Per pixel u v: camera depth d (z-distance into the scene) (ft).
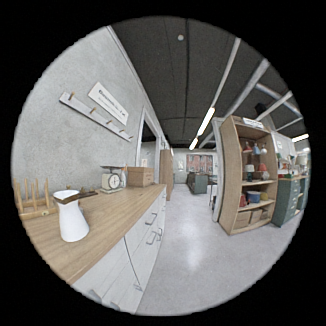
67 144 0.727
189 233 2.714
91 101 0.960
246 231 1.566
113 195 1.211
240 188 2.031
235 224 1.953
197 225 3.240
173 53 1.684
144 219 0.883
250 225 1.581
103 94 1.169
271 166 1.656
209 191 10.154
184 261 1.293
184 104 6.602
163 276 0.817
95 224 0.405
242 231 1.671
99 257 0.166
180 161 18.974
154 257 1.219
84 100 0.794
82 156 1.069
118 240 0.352
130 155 2.902
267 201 1.452
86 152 1.156
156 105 7.072
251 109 3.778
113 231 0.402
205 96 4.924
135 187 2.081
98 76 0.783
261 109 2.536
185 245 2.017
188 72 2.949
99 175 1.522
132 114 2.724
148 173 2.493
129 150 2.816
